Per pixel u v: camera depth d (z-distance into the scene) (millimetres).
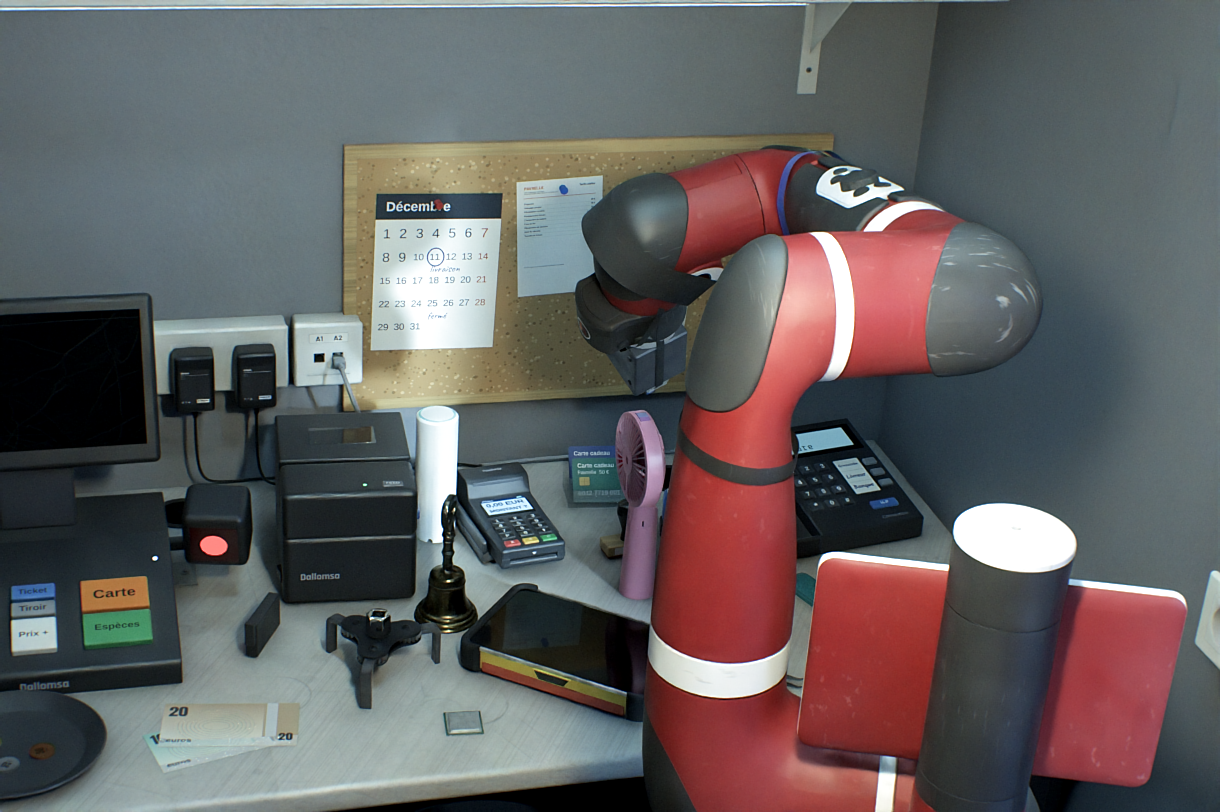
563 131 2343
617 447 2192
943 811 1403
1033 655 1340
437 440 2243
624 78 2333
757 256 1340
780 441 1369
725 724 1467
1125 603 1371
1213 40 1832
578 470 2409
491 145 2314
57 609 2039
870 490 2401
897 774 1481
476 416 2484
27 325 2076
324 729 1966
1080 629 1382
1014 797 1397
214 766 1901
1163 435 1958
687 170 1748
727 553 1401
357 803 1896
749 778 1482
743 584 1413
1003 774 1381
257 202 2284
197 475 2420
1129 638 1380
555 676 2023
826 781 1482
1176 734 1969
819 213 1593
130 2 1889
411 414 2459
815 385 2595
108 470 2386
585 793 2520
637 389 1923
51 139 2190
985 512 1353
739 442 1361
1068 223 2118
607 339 1818
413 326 2390
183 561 2235
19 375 2082
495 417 2492
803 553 2320
